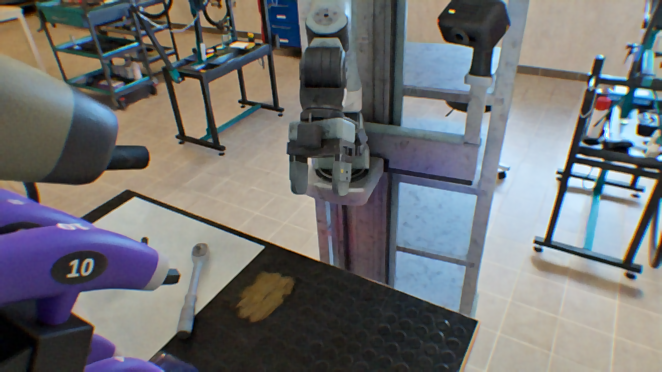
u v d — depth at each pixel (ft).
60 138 0.320
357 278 3.184
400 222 4.970
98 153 0.351
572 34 13.119
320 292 3.091
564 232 7.950
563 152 10.211
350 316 2.908
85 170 0.348
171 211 3.958
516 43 3.217
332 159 3.686
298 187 2.340
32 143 0.303
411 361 2.615
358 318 2.891
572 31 13.081
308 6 3.649
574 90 13.059
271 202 9.127
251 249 3.491
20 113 0.292
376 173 3.727
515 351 6.016
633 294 6.724
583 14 12.736
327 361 2.641
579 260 7.362
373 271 4.988
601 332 6.199
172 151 11.127
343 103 2.299
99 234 0.773
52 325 0.741
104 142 0.354
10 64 0.290
